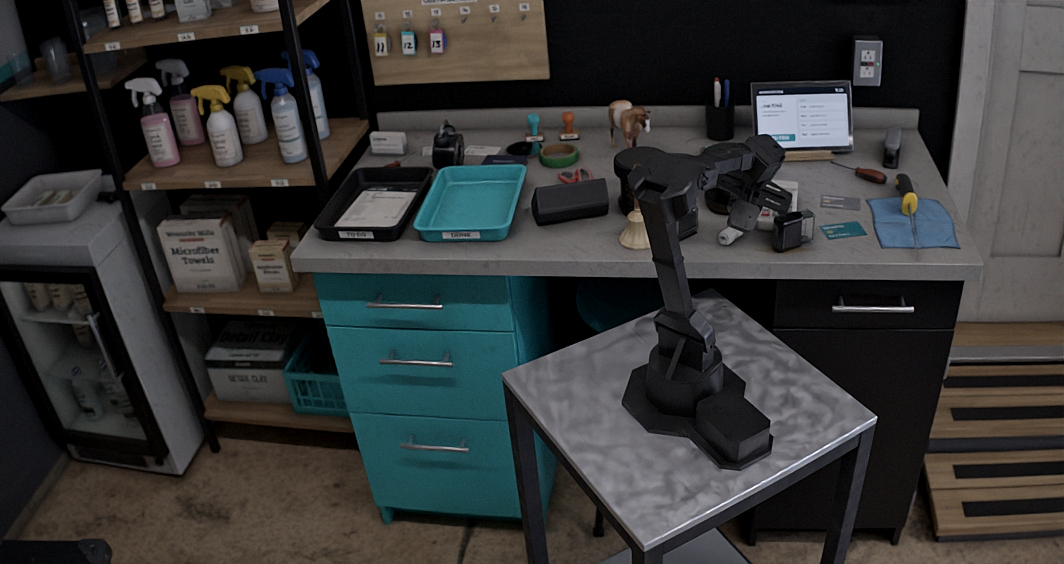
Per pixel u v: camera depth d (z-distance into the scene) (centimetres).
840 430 137.0
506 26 211.0
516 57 214.9
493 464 210.2
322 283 190.0
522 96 221.8
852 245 163.3
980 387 226.4
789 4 196.8
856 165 191.1
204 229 226.6
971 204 213.4
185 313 256.2
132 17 200.8
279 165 211.3
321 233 183.6
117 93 229.3
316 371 266.1
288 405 255.5
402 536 229.2
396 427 209.4
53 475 252.8
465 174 199.7
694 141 208.7
